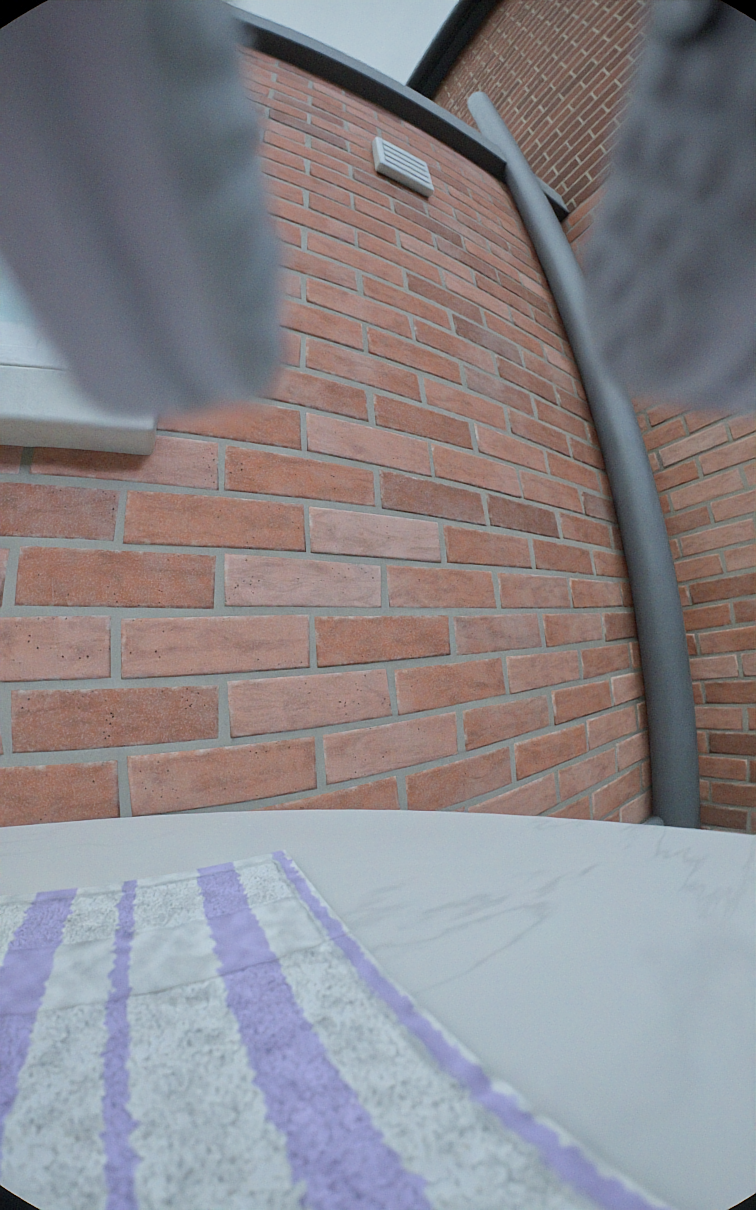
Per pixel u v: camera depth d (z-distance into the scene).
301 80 0.714
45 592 0.344
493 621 0.646
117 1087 0.057
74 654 0.350
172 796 0.372
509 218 1.069
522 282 0.976
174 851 0.208
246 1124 0.053
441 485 0.638
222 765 0.405
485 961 0.112
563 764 0.683
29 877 0.157
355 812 0.270
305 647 0.477
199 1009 0.089
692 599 1.029
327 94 0.751
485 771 0.585
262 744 0.432
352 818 0.259
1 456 0.334
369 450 0.577
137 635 0.385
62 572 0.356
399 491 0.591
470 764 0.573
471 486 0.679
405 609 0.563
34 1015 0.073
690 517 1.030
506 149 1.074
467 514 0.656
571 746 0.698
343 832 0.236
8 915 0.118
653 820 0.754
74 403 0.335
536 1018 0.084
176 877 0.170
